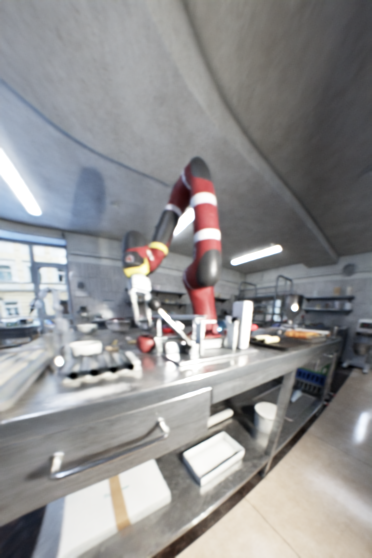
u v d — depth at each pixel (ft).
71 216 6.908
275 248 10.563
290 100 2.954
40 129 3.496
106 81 2.534
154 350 1.792
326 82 2.814
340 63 2.690
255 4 2.314
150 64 2.375
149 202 6.413
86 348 1.428
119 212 7.023
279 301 24.353
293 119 3.190
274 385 5.723
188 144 3.399
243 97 2.912
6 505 0.578
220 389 1.261
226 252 12.292
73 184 4.990
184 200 1.932
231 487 2.134
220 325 4.330
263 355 1.686
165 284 13.000
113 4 2.114
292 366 2.075
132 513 1.621
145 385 0.887
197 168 1.489
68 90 2.657
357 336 10.446
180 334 1.345
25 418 0.548
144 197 6.059
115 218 7.515
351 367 10.300
